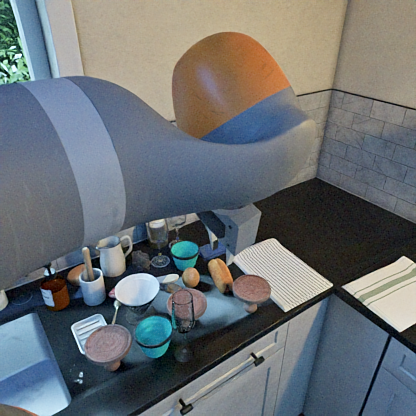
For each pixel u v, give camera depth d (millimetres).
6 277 228
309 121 357
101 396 930
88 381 965
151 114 283
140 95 1228
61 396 1192
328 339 1417
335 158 1876
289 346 1325
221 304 1197
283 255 1410
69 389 945
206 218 550
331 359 1438
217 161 304
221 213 511
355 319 1270
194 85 352
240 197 343
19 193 216
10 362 1238
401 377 1180
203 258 1393
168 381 966
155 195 292
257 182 338
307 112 1744
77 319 1142
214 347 1057
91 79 281
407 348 1127
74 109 251
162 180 287
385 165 1664
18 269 234
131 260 1385
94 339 966
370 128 1670
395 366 1186
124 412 896
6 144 217
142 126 273
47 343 1256
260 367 1258
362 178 1782
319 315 1360
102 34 1079
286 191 1870
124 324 1125
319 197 1819
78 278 1241
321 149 1932
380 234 1551
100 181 254
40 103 243
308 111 1745
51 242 246
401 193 1641
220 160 306
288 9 1427
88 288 1148
